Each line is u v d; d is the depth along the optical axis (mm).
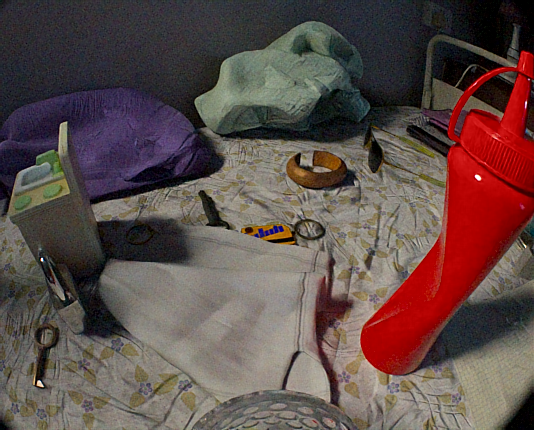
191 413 170
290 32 496
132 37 425
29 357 178
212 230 310
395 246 307
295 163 387
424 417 157
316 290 219
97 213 335
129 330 213
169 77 504
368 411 171
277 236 313
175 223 325
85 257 246
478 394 160
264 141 494
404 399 173
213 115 465
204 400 180
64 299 188
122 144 374
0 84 338
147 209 346
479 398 156
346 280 271
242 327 219
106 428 149
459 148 118
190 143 390
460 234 117
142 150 384
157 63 477
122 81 466
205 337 208
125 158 367
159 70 487
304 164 437
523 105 85
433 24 635
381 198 378
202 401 179
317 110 568
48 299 230
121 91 433
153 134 406
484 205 102
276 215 345
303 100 441
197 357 192
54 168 221
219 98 453
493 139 92
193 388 187
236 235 304
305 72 464
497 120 107
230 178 403
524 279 255
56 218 210
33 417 136
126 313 218
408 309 167
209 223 320
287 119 463
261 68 459
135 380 186
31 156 307
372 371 197
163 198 364
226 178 403
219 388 176
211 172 414
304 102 441
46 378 168
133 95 441
